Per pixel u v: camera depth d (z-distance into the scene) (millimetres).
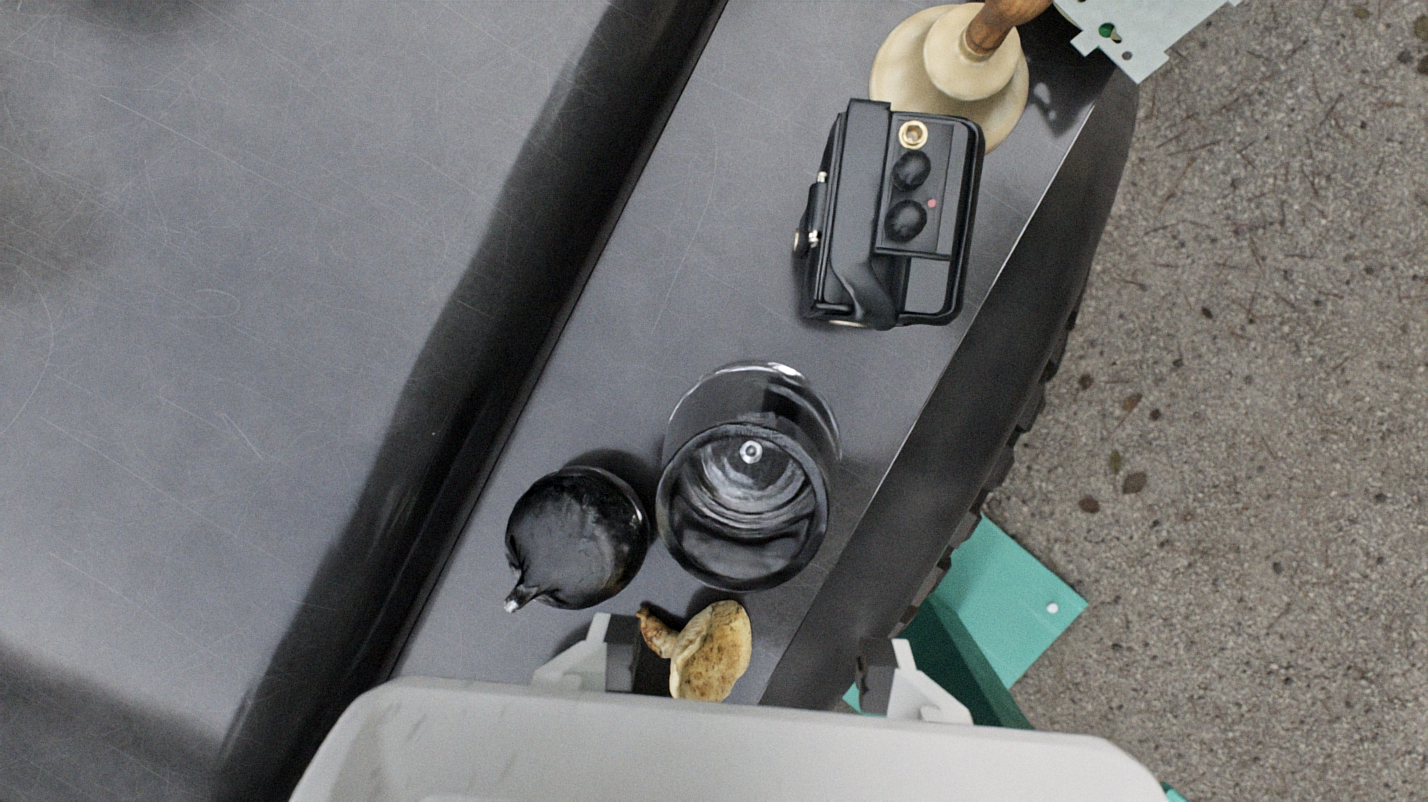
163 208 367
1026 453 1476
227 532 373
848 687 611
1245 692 1488
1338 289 1415
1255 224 1415
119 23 363
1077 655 1502
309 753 421
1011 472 1480
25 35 364
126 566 374
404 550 401
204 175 366
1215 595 1472
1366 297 1410
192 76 364
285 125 364
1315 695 1480
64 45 364
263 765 390
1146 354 1446
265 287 368
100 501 373
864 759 189
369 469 374
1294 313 1423
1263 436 1445
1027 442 1474
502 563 454
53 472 372
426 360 372
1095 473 1471
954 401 542
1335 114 1390
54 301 369
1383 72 1379
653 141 440
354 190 365
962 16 359
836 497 439
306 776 169
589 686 235
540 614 455
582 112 370
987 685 1081
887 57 407
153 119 365
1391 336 1416
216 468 372
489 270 372
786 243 428
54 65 364
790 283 430
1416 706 1470
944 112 384
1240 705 1490
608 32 366
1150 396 1452
